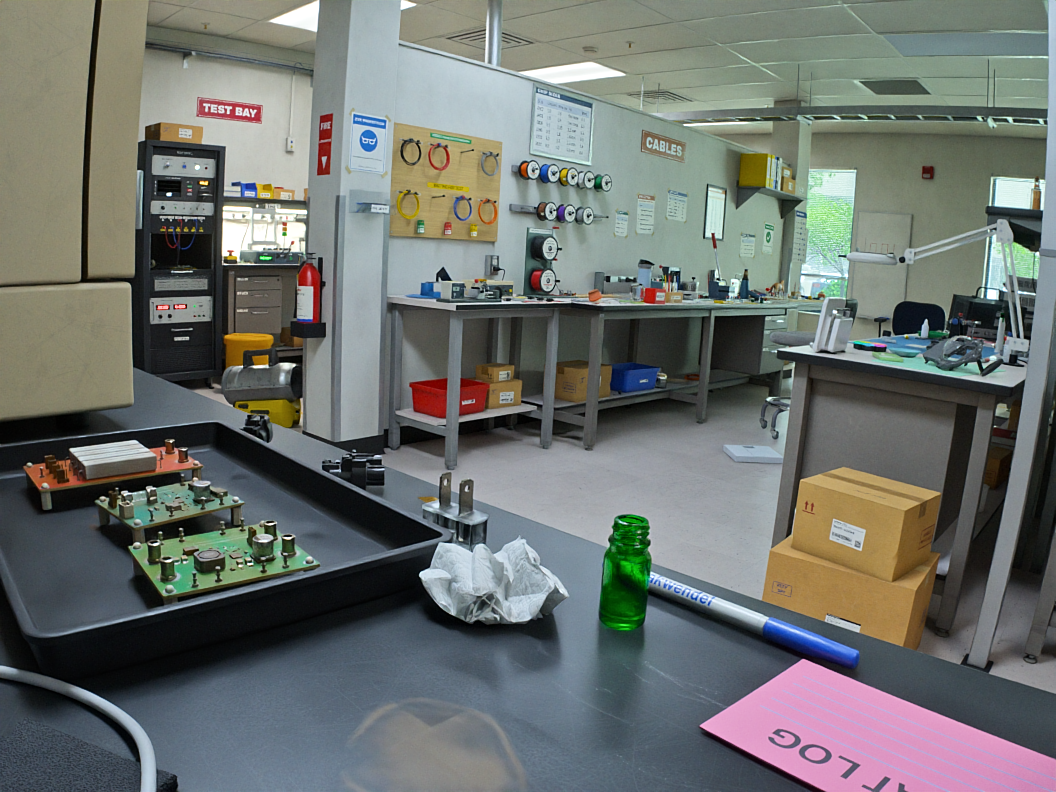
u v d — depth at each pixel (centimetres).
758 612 36.7
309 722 25.8
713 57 582.2
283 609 32.1
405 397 417.4
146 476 46.6
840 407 241.9
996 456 317.4
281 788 22.1
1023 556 287.4
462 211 421.6
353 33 341.1
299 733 25.1
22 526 39.6
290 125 629.7
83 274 59.4
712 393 643.7
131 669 27.7
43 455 49.5
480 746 25.3
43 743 21.4
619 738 26.2
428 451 410.0
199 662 28.9
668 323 597.9
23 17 49.6
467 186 420.9
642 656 32.1
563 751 25.3
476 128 420.2
